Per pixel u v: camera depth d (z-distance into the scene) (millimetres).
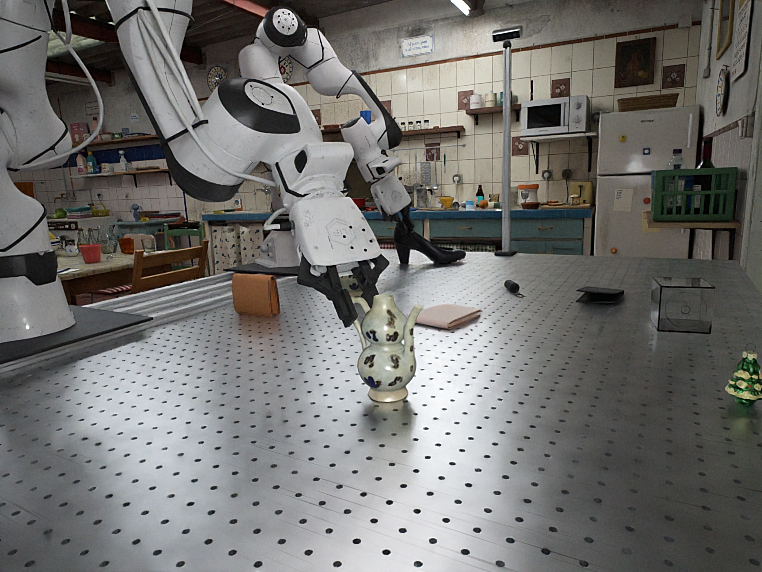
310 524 388
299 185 653
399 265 1564
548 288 1157
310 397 620
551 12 3801
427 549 356
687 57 3482
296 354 781
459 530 374
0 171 790
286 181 657
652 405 559
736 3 2149
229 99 596
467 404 582
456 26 4132
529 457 467
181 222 5435
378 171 1445
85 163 6393
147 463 485
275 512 405
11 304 826
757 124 1608
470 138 4268
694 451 464
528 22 3884
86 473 472
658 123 3103
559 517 383
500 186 4237
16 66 760
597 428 514
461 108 4250
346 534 375
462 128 4194
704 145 1882
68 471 477
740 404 551
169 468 475
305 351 793
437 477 442
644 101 3268
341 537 372
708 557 336
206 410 597
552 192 4061
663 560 336
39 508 422
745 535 355
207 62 5350
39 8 749
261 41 1408
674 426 511
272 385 663
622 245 3334
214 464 478
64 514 412
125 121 6085
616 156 3243
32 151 842
